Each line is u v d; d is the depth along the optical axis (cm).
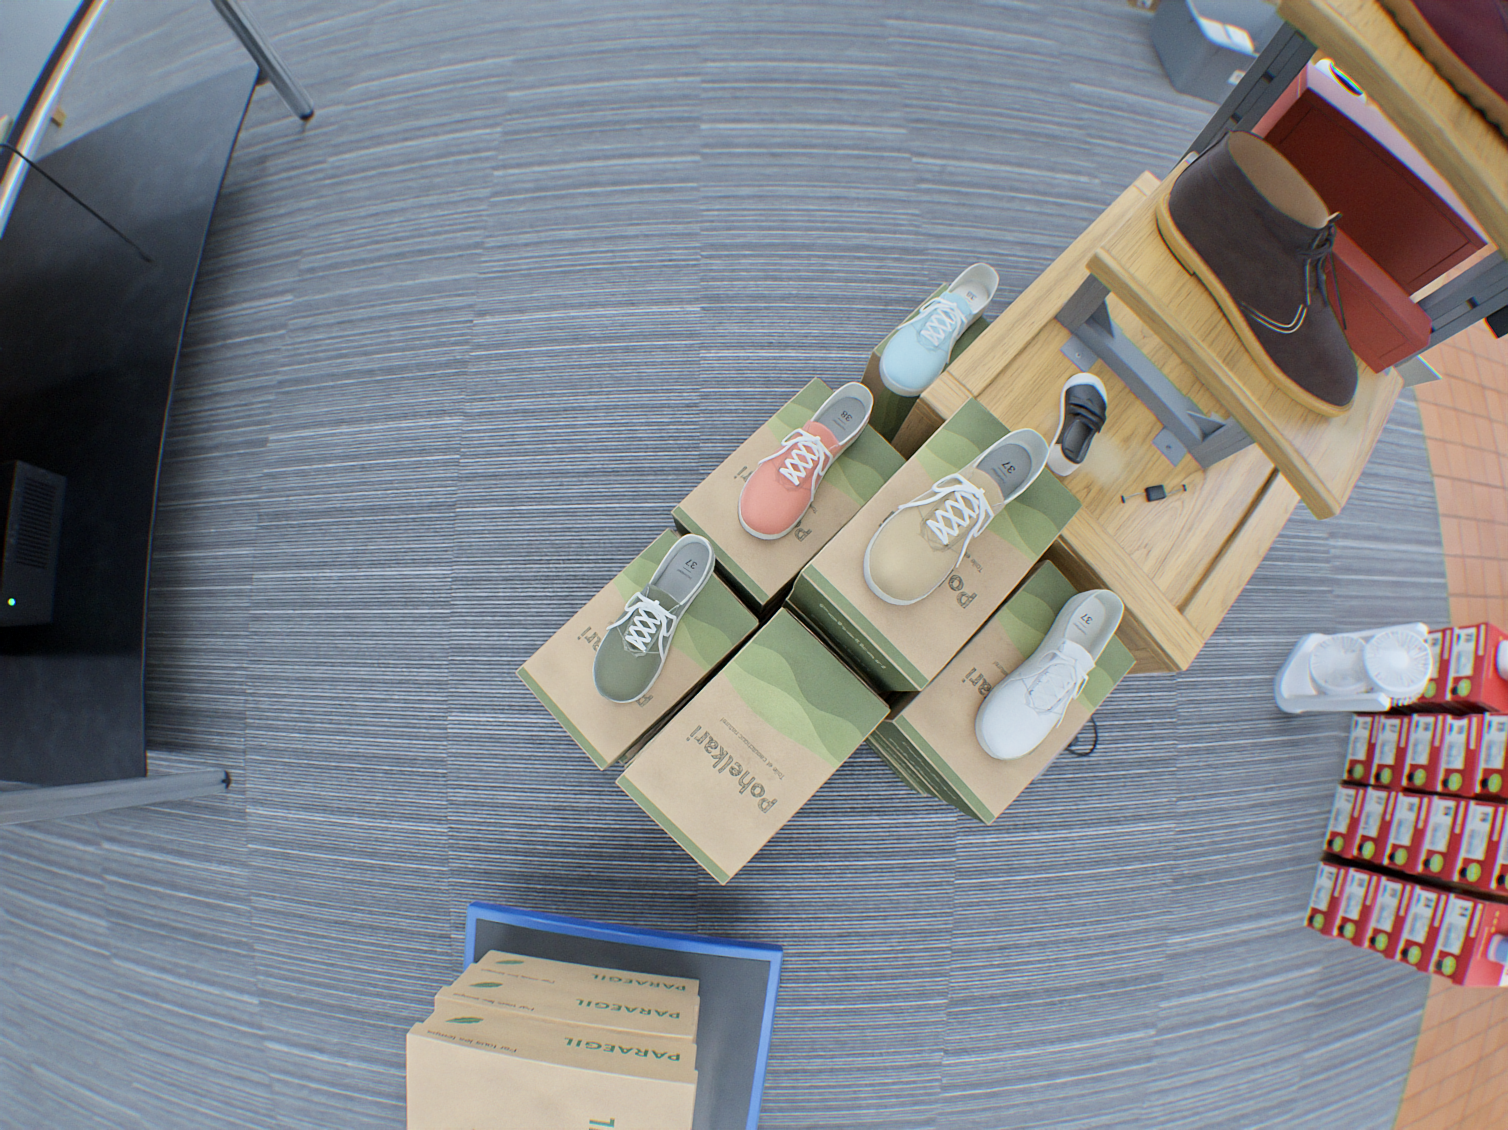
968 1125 123.3
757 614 115.1
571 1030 90.0
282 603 142.4
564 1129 78.1
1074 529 93.7
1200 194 48.6
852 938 129.4
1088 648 87.0
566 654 104.1
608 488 141.0
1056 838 129.2
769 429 106.0
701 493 105.5
